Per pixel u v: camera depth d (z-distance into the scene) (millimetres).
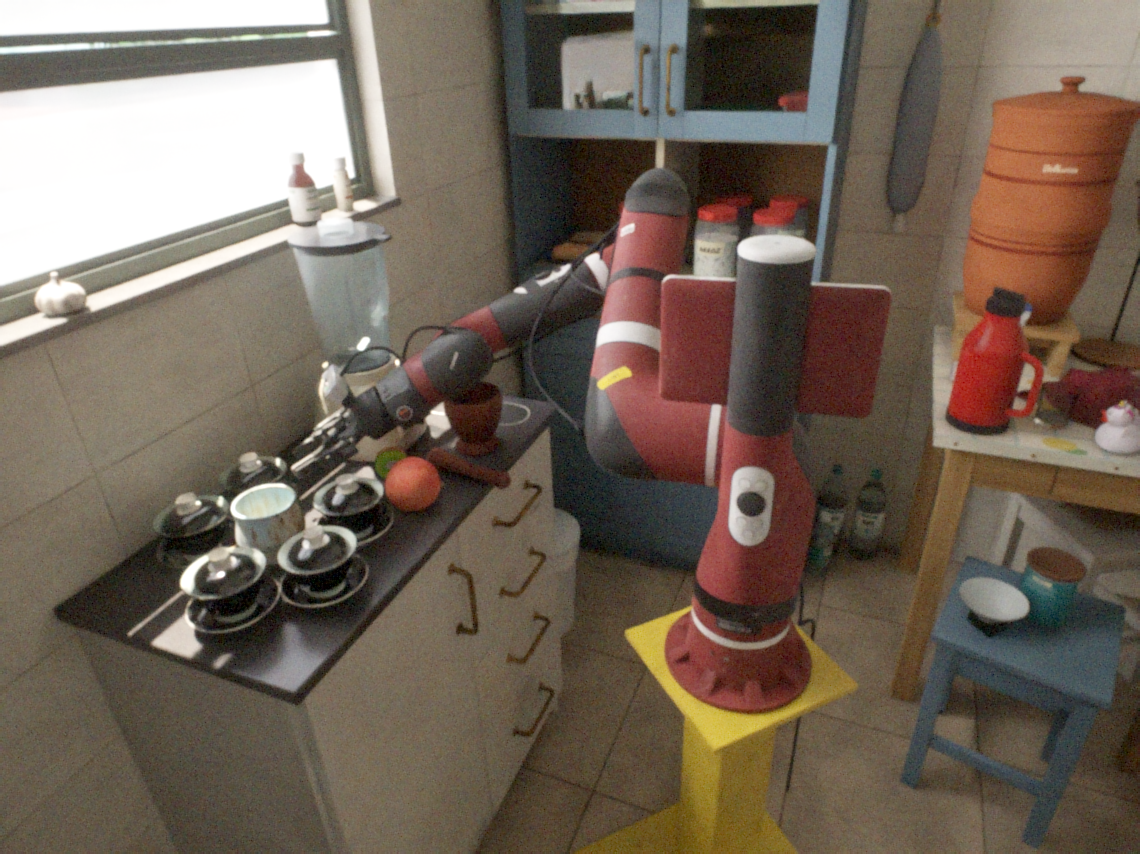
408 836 1223
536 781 1732
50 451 981
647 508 2246
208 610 941
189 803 1175
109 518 1076
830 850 1570
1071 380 1717
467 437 1310
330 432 1190
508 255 2084
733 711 1021
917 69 1789
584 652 2077
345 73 1456
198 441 1200
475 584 1309
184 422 1169
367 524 1101
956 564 2353
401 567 1069
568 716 1890
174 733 1080
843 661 2020
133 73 1065
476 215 1890
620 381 1037
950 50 1780
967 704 1885
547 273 1320
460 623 1273
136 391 1084
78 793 1100
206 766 1089
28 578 981
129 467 1093
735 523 949
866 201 1997
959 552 2347
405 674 1132
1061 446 1474
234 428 1265
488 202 1935
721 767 1130
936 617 2154
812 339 874
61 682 1047
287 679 893
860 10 1636
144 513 1128
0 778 988
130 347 1064
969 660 1481
